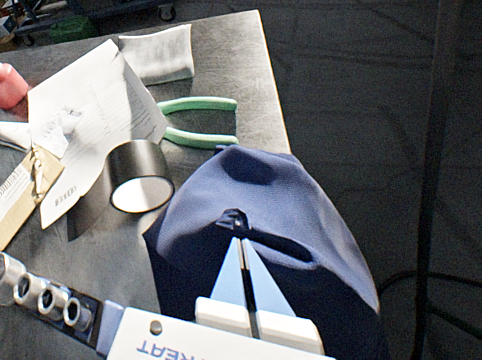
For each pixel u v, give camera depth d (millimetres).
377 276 699
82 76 547
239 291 147
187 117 371
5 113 571
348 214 808
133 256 278
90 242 306
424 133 869
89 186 353
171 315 232
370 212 791
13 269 289
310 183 260
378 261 717
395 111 947
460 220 708
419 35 1103
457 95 904
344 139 952
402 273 680
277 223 228
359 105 1010
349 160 902
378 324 193
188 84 413
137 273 266
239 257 176
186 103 374
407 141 873
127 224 303
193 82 411
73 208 344
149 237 259
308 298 188
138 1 1945
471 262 653
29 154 446
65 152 417
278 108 325
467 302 617
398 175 823
